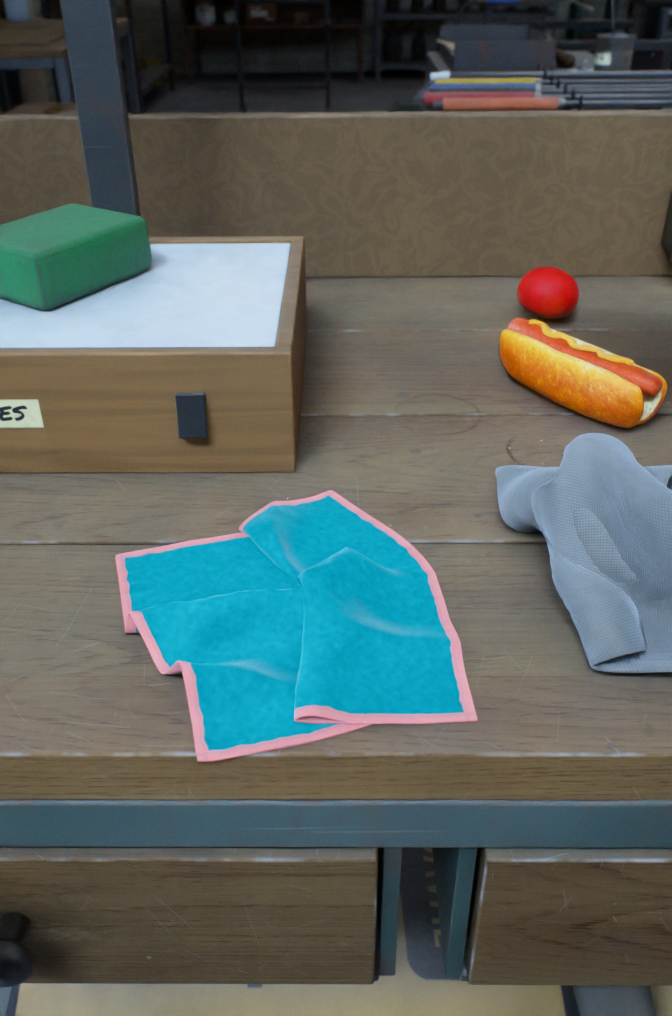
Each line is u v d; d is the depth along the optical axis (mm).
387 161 924
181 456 639
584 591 484
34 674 476
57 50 3237
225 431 627
